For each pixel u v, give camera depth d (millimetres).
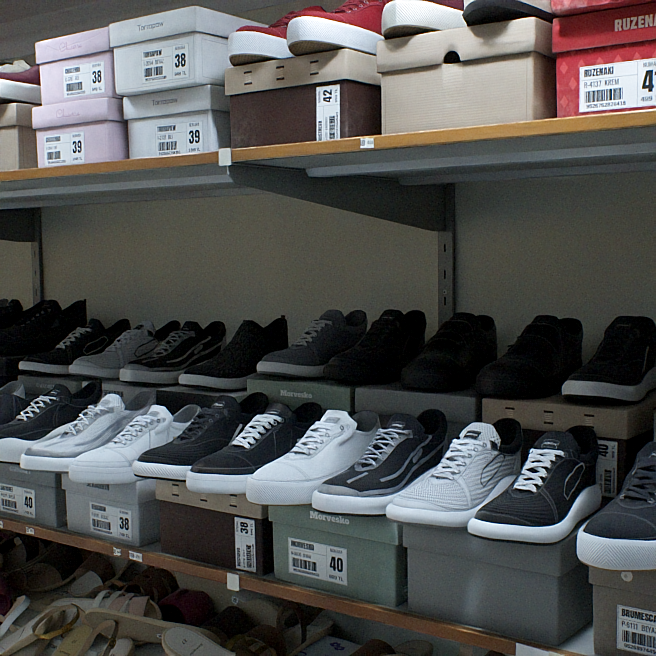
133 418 1727
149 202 2349
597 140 1165
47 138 1639
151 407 1662
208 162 1397
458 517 1193
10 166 1724
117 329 2215
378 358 1606
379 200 1688
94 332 2117
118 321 2213
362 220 1996
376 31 1351
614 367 1370
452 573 1236
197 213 2261
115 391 1898
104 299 2465
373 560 1308
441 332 1592
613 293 1702
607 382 1333
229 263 2214
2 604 1940
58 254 2557
